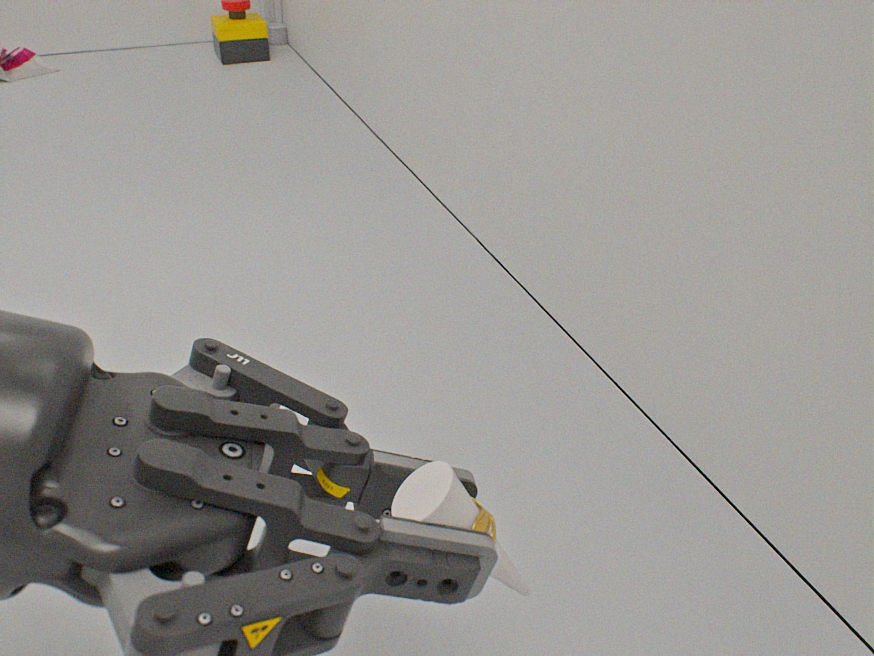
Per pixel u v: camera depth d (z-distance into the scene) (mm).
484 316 575
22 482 187
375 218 711
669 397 456
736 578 380
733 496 419
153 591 191
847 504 346
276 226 696
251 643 192
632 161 445
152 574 195
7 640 350
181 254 651
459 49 635
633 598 370
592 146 480
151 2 1182
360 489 262
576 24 470
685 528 407
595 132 474
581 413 483
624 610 365
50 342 206
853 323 324
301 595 196
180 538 202
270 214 716
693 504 421
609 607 366
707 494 427
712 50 369
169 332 555
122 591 188
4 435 187
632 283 469
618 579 379
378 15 804
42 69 1099
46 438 192
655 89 413
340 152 846
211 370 275
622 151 452
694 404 435
